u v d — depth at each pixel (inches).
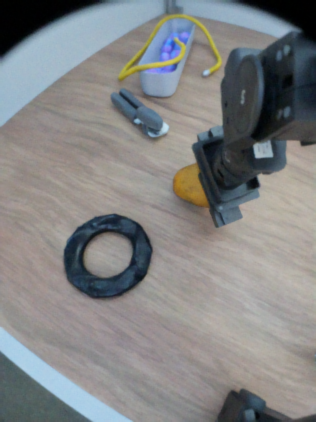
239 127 6.15
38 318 12.87
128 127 19.35
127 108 18.73
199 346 12.35
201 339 12.50
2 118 19.66
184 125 19.45
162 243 14.87
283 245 14.84
